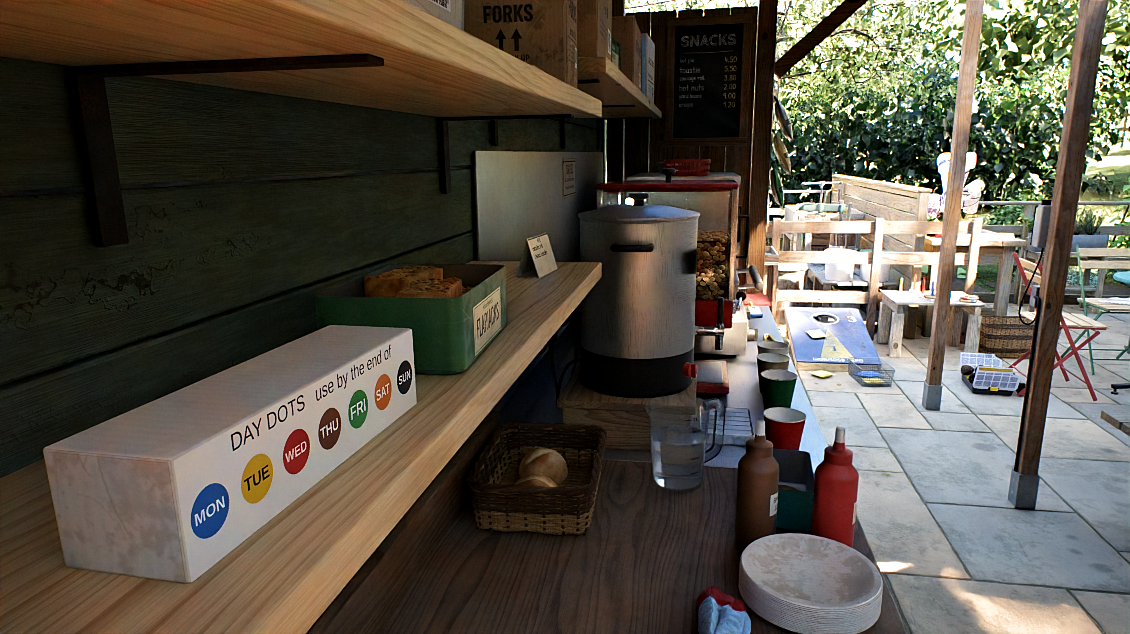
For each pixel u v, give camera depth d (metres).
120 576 0.336
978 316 5.143
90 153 0.496
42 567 0.344
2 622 0.303
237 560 0.348
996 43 19.588
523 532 1.153
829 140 12.083
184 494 0.322
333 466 0.445
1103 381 4.710
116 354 0.543
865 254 5.663
